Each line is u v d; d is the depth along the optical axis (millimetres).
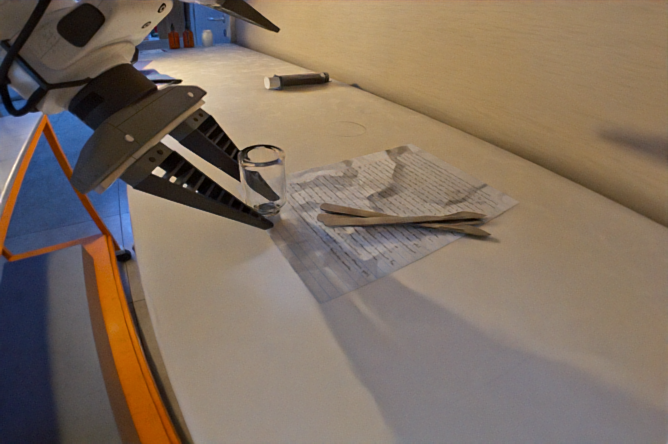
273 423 104
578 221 252
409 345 149
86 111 172
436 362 137
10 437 274
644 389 97
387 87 602
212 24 1633
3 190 360
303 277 201
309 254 223
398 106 557
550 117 345
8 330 483
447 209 278
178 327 155
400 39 532
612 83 268
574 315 156
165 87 223
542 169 350
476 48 410
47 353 457
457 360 137
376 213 266
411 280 199
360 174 335
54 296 606
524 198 292
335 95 605
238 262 212
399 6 506
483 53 403
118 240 1179
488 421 100
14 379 380
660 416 80
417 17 482
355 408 113
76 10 131
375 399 117
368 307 178
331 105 548
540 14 313
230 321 163
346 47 676
